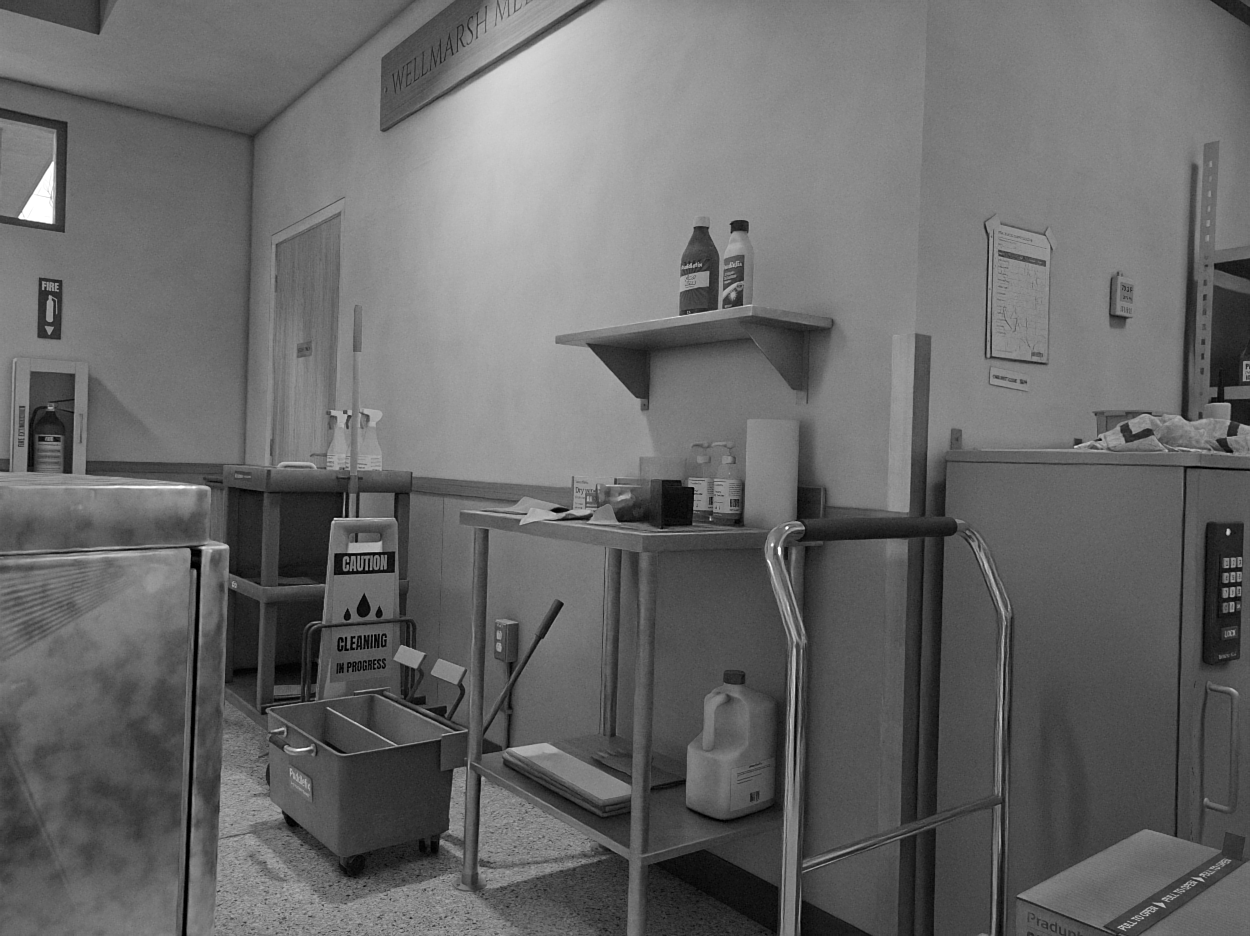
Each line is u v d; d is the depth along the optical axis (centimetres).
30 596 130.9
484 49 331.4
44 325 493.4
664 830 194.3
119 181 512.5
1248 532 168.2
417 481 369.6
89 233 504.8
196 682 149.4
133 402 518.2
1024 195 212.9
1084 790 170.3
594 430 278.1
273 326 518.4
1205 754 159.9
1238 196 275.6
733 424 232.0
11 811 130.0
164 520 145.2
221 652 152.0
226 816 275.6
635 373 257.2
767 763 207.7
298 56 439.5
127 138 514.5
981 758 186.1
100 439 509.4
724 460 215.2
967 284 201.3
